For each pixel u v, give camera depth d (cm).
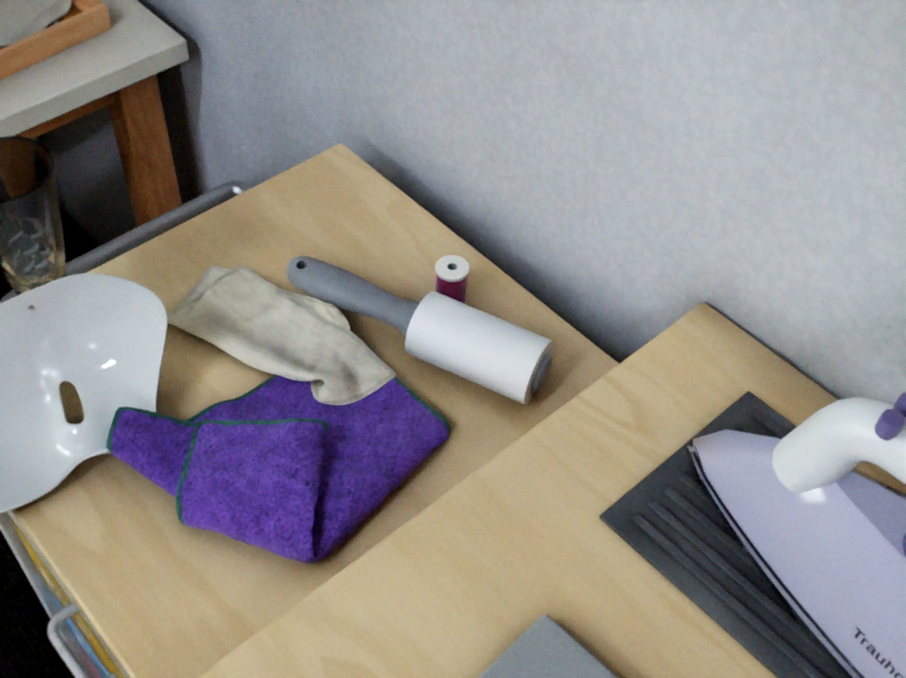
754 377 71.6
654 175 74.2
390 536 62.4
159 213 135.2
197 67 124.5
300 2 99.1
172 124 139.7
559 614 59.5
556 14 73.6
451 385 79.6
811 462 55.3
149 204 133.0
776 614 59.4
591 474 65.9
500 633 58.6
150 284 85.2
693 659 58.0
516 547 62.3
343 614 59.0
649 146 73.1
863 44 56.4
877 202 60.9
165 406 77.2
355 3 92.1
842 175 61.9
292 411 76.3
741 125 65.9
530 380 75.4
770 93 62.9
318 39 100.0
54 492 71.9
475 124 87.6
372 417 76.2
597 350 82.5
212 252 87.9
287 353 80.2
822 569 56.4
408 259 88.3
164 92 136.3
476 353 76.2
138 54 115.6
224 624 66.1
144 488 72.5
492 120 85.5
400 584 60.4
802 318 70.1
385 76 94.3
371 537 70.7
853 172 61.2
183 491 69.8
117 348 75.3
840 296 66.6
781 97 62.4
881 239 62.0
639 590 60.7
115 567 68.4
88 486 72.4
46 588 104.5
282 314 83.2
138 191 132.4
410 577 60.7
